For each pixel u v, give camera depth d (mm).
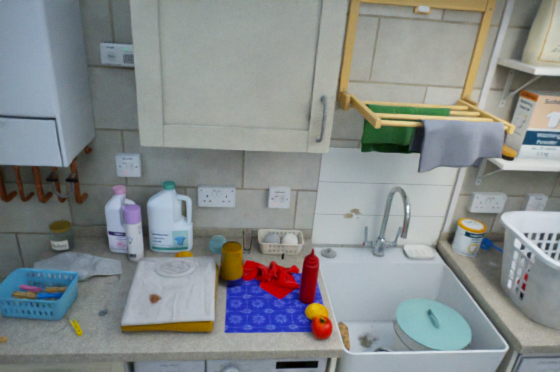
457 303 1651
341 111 1570
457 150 1274
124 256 1576
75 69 1302
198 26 1125
